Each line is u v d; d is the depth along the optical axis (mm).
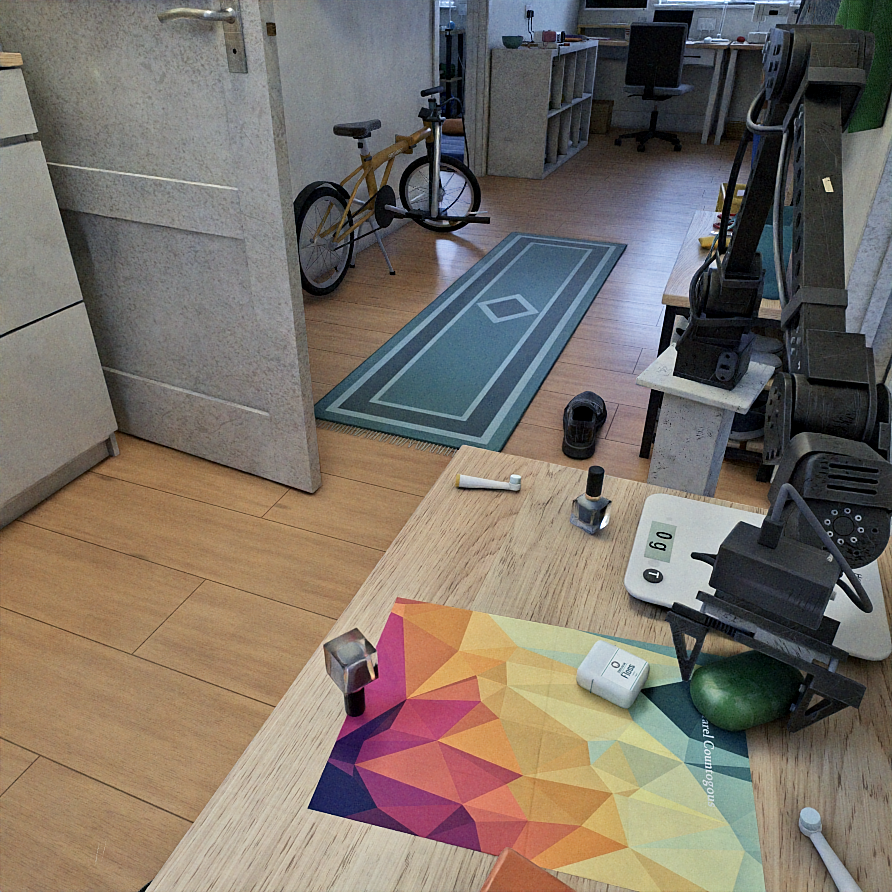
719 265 1044
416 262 3347
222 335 1676
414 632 627
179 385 1832
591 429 1914
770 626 522
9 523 1682
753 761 524
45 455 1690
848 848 471
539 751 529
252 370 1686
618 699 554
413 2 3519
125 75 1448
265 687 1288
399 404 2171
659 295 2996
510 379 2317
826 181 640
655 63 5437
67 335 1680
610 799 498
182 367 1794
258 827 480
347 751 528
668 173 5077
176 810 1093
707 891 447
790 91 715
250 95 1323
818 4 1609
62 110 1569
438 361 2428
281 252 1464
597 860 463
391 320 2748
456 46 6564
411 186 3621
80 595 1482
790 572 430
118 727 1216
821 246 612
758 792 503
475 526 754
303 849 468
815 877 455
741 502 1769
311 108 2891
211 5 1288
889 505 466
